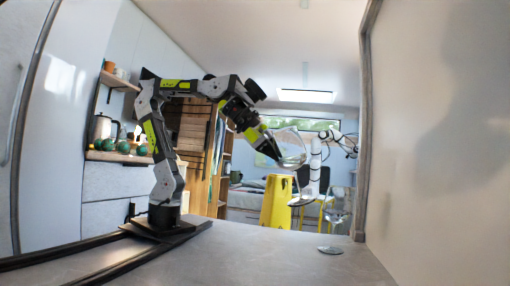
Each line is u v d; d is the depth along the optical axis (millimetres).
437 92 344
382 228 572
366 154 797
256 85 585
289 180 1194
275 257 568
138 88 1565
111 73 1374
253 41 2177
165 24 1934
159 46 2032
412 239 387
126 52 1621
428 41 365
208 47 2376
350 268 504
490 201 190
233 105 584
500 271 142
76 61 690
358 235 726
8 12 378
